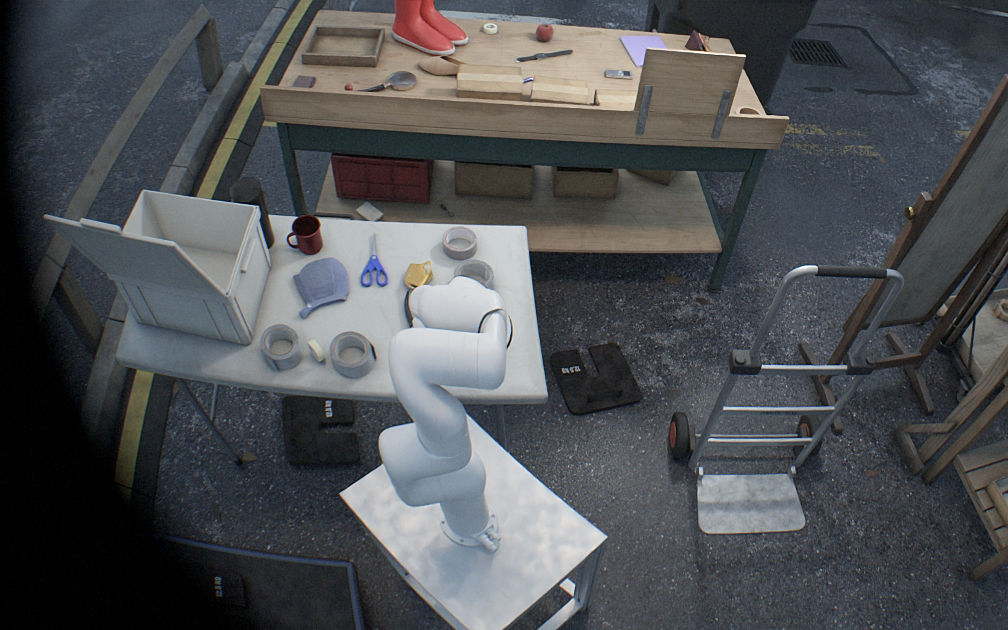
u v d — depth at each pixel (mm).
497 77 2141
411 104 1921
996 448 2100
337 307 1427
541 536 1103
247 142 2659
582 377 2267
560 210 2656
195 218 1306
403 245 1679
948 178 1929
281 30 3470
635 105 2157
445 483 890
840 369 1792
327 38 2207
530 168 2569
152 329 1095
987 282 2447
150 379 1462
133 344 1027
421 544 989
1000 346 2726
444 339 835
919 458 2222
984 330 2797
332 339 1344
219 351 1159
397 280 1573
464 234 1767
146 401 1385
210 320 1136
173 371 1048
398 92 2082
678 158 2373
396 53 2266
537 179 2772
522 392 1421
